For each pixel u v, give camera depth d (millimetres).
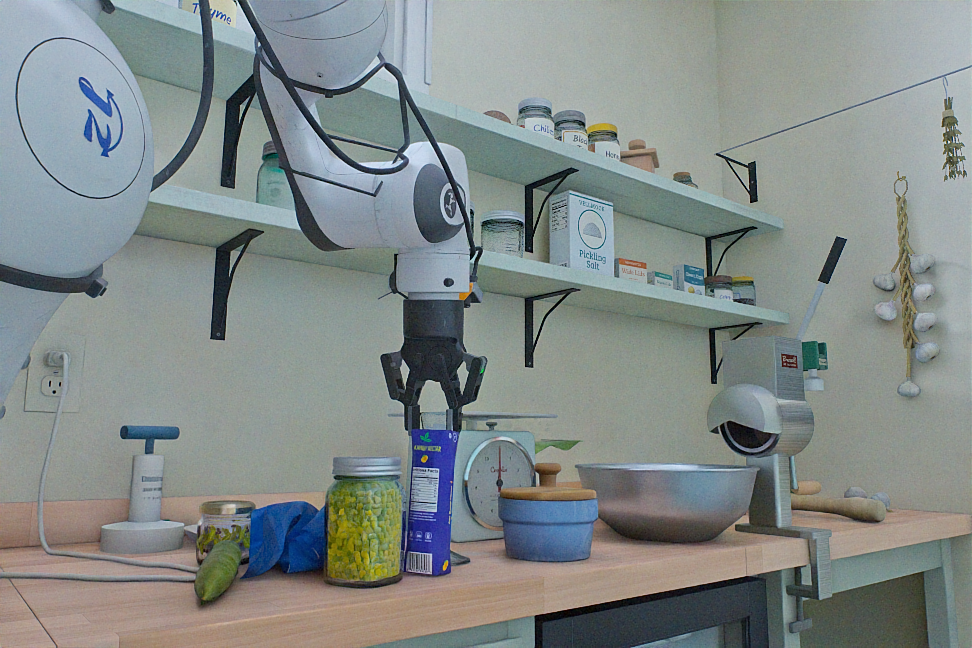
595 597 864
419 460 841
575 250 1595
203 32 455
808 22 2005
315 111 759
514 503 935
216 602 675
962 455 1607
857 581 1332
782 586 1175
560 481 1636
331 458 1305
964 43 1687
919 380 1692
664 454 1866
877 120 1829
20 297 232
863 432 1780
